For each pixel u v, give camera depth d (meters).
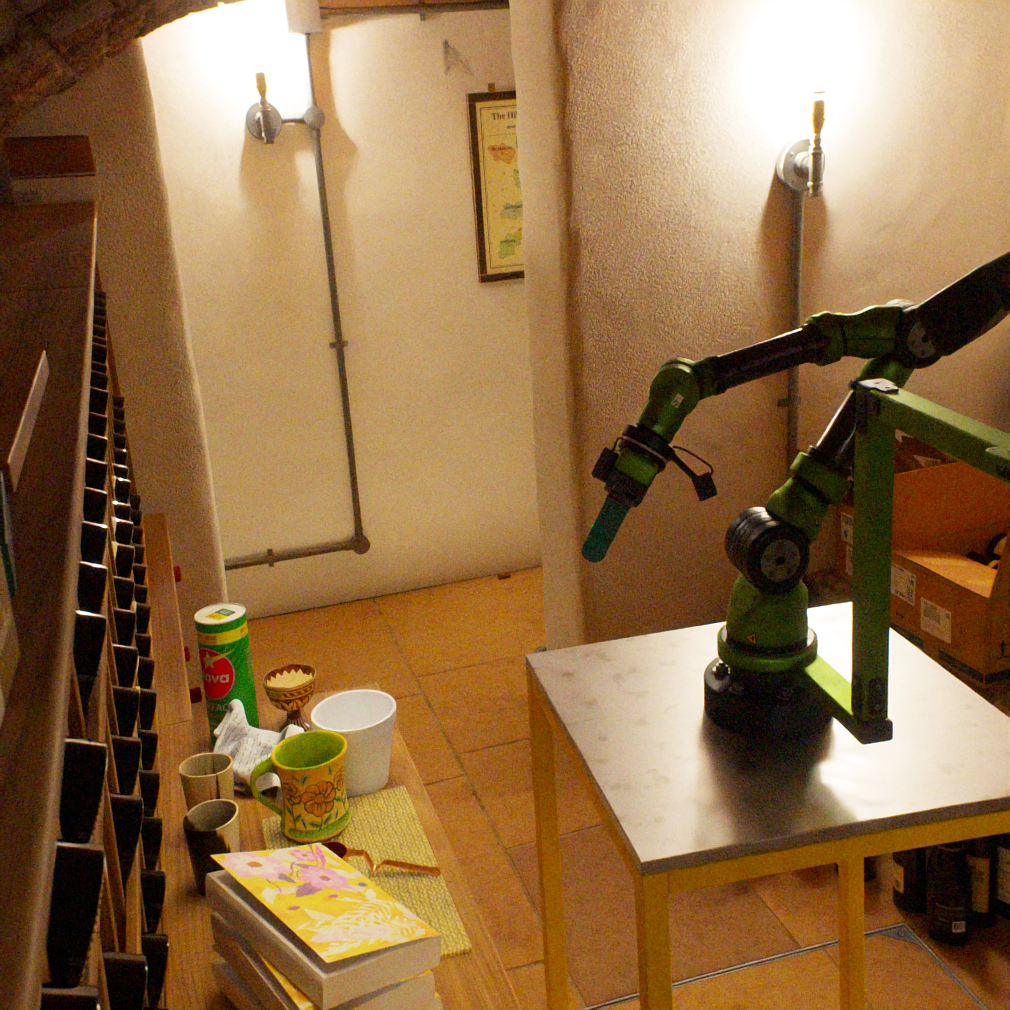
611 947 2.638
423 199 4.202
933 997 2.466
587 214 2.825
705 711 1.688
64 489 0.625
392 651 4.072
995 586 2.536
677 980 2.537
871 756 1.561
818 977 2.526
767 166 2.924
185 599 2.774
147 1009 1.107
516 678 3.824
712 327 2.991
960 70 3.011
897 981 2.508
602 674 1.813
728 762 1.565
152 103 2.509
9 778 0.360
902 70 2.967
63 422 0.757
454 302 4.329
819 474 1.578
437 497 4.497
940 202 3.086
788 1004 2.461
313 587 4.444
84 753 0.686
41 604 0.482
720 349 3.012
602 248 2.856
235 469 4.252
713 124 2.858
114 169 2.512
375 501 4.430
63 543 0.548
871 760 1.552
